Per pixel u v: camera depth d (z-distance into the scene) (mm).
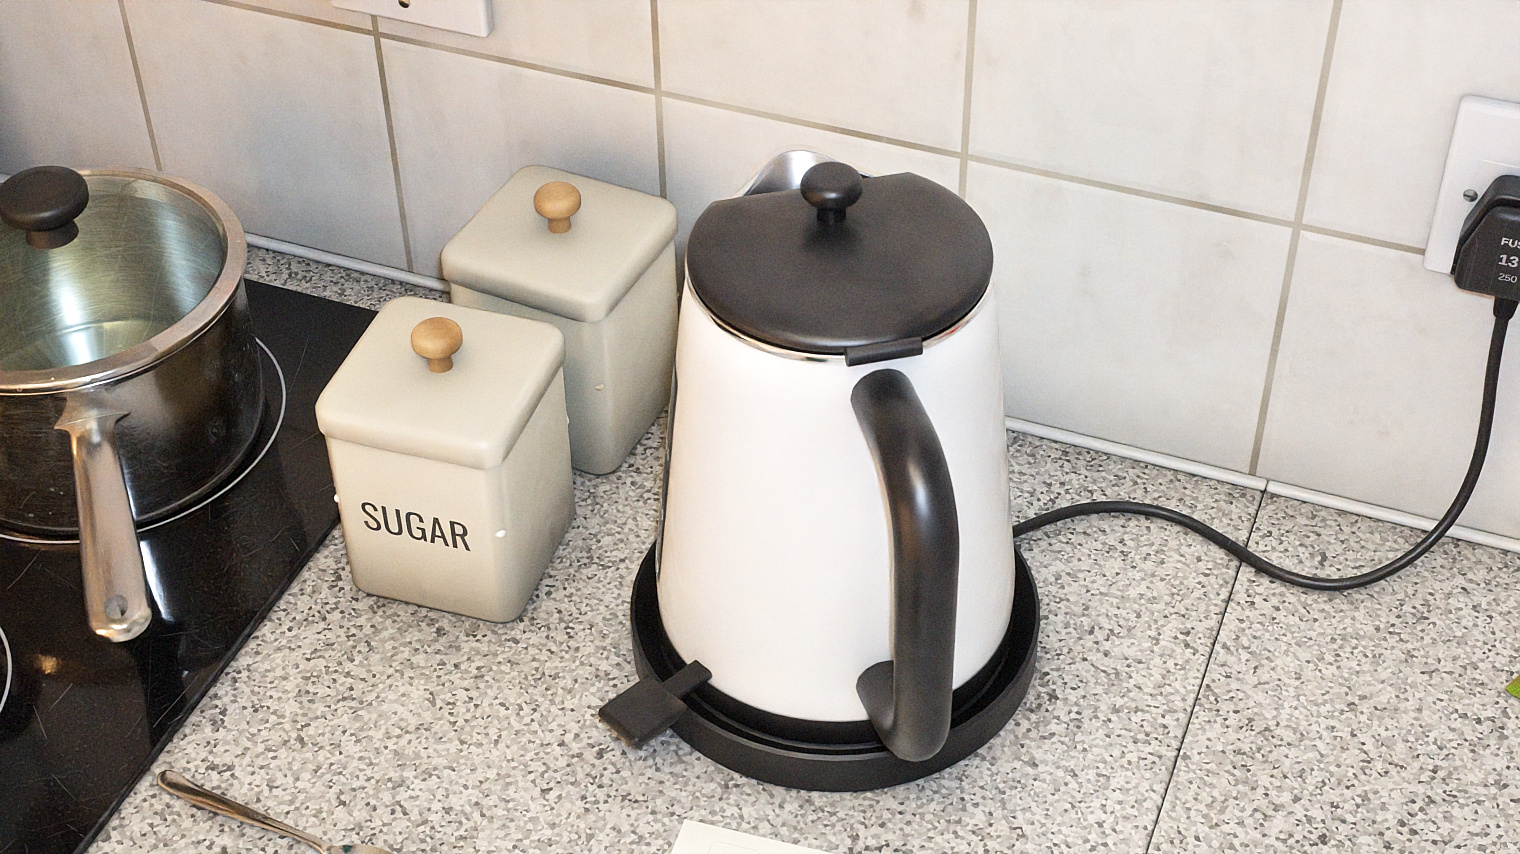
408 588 1003
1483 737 947
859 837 911
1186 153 966
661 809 923
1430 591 1012
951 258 840
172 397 1014
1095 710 961
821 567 868
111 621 863
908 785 931
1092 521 1050
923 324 815
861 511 852
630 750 948
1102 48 949
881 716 873
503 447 934
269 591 1013
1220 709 961
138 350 987
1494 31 878
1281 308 999
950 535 782
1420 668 977
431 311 993
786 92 1026
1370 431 1024
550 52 1064
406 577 999
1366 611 1003
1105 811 920
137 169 1094
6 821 915
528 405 953
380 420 939
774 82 1025
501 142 1112
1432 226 937
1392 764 937
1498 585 1015
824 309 817
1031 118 985
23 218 992
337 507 1055
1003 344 1073
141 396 1001
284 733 957
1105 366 1058
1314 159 945
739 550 878
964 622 909
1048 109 979
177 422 1023
